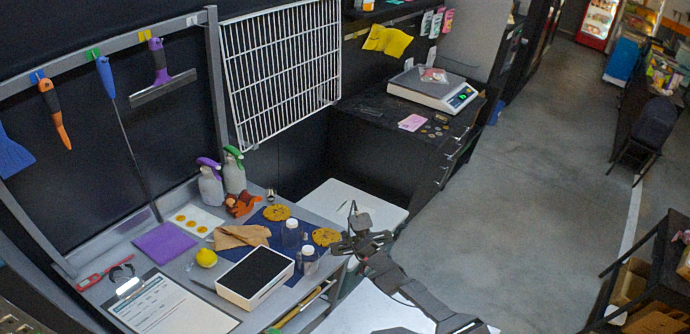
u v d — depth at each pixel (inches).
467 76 93.99
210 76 44.69
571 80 164.90
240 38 46.03
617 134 123.32
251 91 53.70
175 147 48.65
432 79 74.59
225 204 52.48
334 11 56.55
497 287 78.00
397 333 41.14
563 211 96.41
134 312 40.47
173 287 43.76
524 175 107.67
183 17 36.09
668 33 180.93
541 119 133.03
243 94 52.81
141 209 49.02
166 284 44.00
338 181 79.87
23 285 18.16
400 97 76.06
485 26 82.05
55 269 41.23
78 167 38.41
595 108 144.65
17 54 26.33
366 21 63.44
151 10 34.27
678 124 143.52
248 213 53.90
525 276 80.06
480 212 95.82
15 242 35.60
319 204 74.76
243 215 53.58
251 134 59.42
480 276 80.48
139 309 40.88
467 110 73.77
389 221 71.96
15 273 17.39
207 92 47.46
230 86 49.96
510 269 81.78
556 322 69.70
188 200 55.27
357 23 61.78
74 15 28.37
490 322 71.02
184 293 43.22
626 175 109.80
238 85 49.25
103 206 44.14
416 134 66.53
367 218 38.42
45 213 37.53
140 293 42.64
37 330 20.24
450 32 88.45
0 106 27.67
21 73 26.83
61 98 32.49
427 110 72.81
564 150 118.61
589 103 147.69
